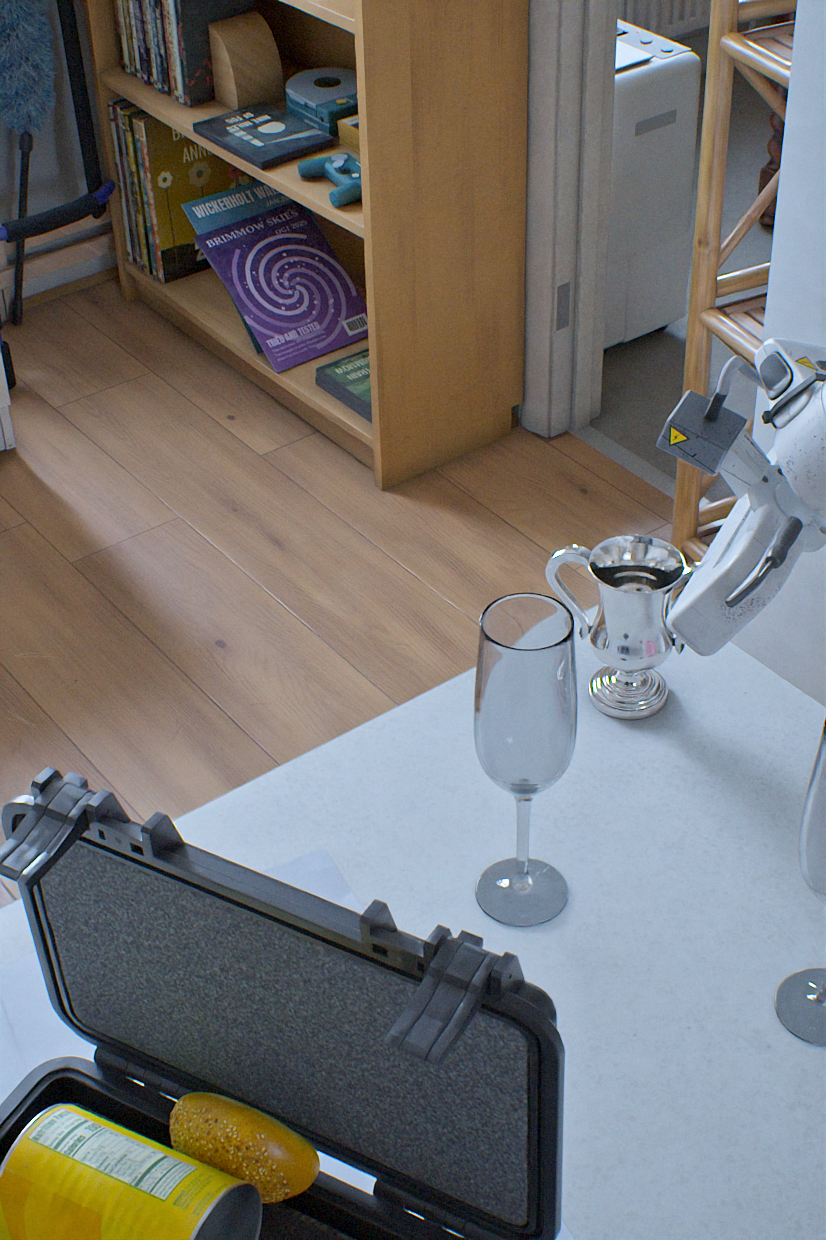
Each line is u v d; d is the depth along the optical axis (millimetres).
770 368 1119
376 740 1250
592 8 2489
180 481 2828
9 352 3023
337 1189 898
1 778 2307
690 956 1091
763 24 4112
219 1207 805
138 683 2448
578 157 2629
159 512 2763
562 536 2690
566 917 1118
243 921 812
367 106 2414
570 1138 991
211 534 2715
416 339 2682
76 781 838
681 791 1203
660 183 2927
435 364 2732
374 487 2802
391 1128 856
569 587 2592
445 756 1235
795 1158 977
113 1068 956
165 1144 943
